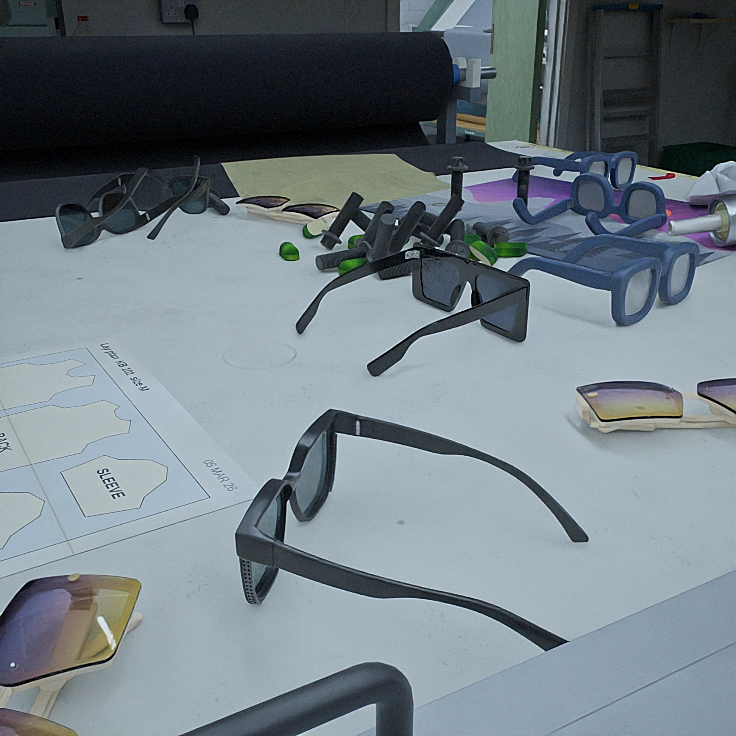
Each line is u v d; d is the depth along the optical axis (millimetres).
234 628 375
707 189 1145
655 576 410
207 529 446
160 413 573
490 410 578
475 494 478
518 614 384
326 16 3569
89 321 742
